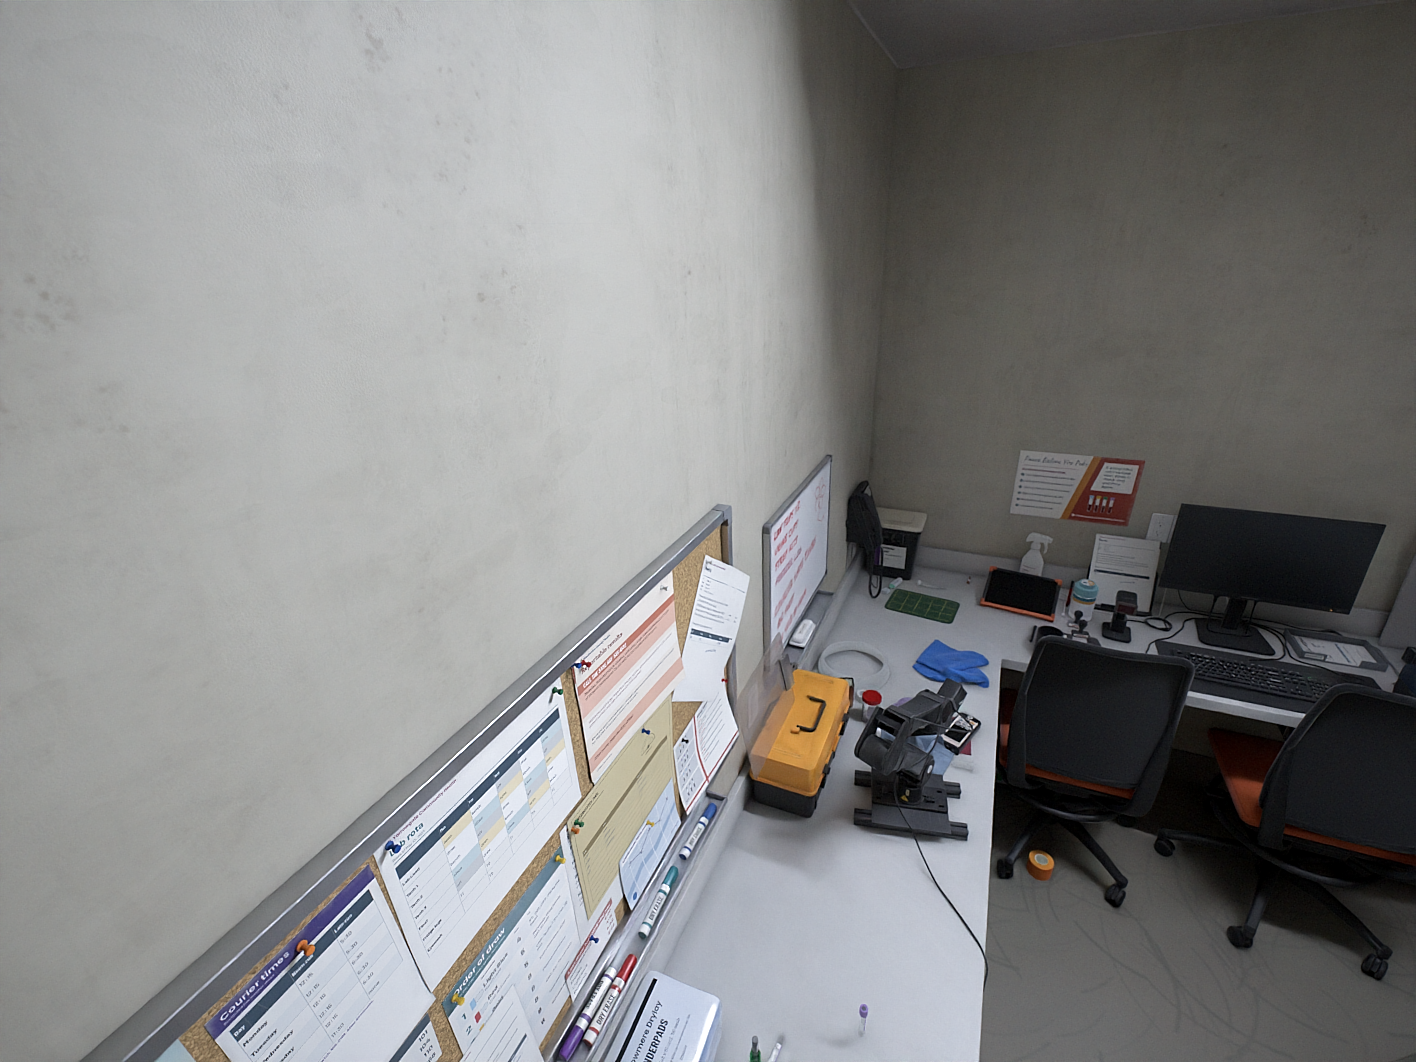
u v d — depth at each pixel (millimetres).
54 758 367
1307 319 1970
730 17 992
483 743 665
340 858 527
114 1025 414
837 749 1818
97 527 369
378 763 578
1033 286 2228
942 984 1236
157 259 377
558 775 830
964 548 2725
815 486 1862
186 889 443
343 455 504
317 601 501
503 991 786
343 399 497
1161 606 2427
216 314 409
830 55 1465
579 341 760
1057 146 2043
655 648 1036
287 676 487
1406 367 1924
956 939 1314
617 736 957
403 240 525
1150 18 1730
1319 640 2215
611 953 1022
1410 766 1707
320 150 454
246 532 445
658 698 1060
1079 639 2274
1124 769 2032
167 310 385
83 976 395
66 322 345
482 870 715
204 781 443
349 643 533
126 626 389
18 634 345
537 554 745
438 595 615
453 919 680
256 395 438
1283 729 1970
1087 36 1868
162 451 393
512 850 761
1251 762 2178
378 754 577
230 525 435
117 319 364
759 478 1436
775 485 1553
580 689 845
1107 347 2214
